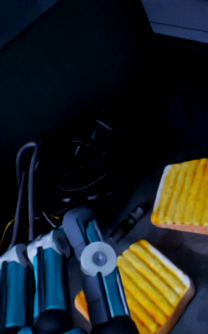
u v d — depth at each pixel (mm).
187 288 452
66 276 140
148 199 576
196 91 600
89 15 617
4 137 608
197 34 575
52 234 148
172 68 666
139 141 653
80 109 668
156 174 598
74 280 543
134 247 510
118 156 651
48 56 602
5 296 141
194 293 470
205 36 567
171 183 547
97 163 600
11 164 631
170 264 477
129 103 658
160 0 578
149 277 478
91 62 649
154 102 659
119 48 670
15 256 152
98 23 631
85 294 137
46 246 146
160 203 535
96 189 608
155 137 618
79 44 625
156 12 602
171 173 558
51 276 137
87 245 140
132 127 607
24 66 586
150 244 504
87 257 138
